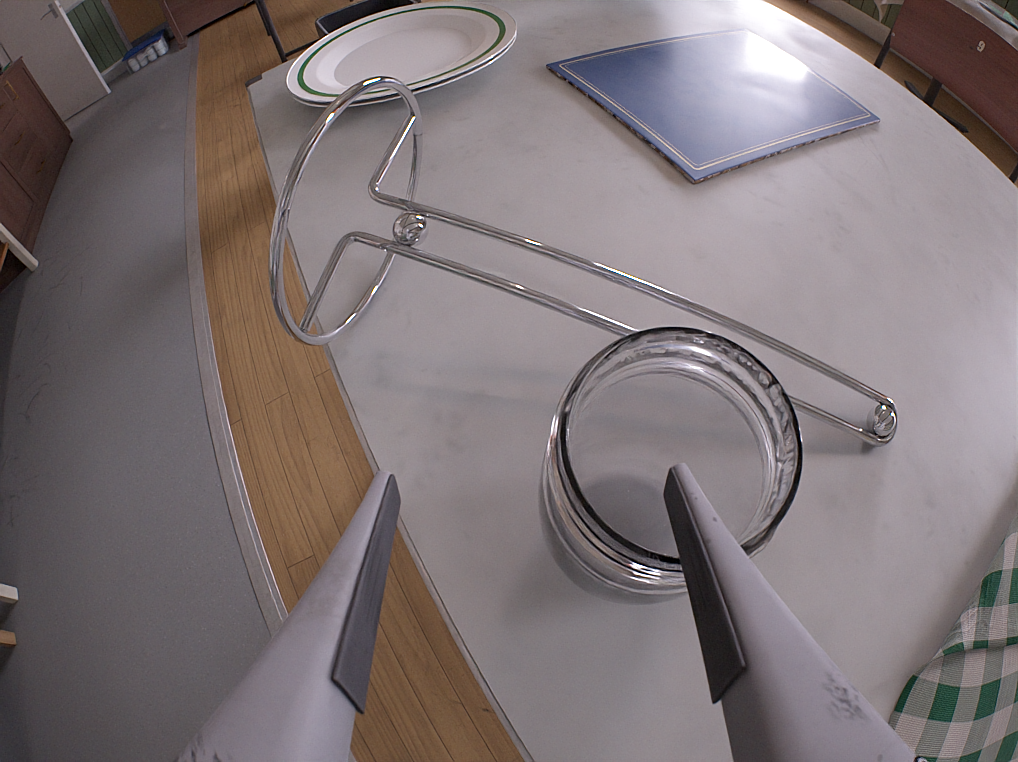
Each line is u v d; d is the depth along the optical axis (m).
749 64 0.417
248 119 1.826
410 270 0.317
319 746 0.056
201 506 1.026
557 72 0.415
